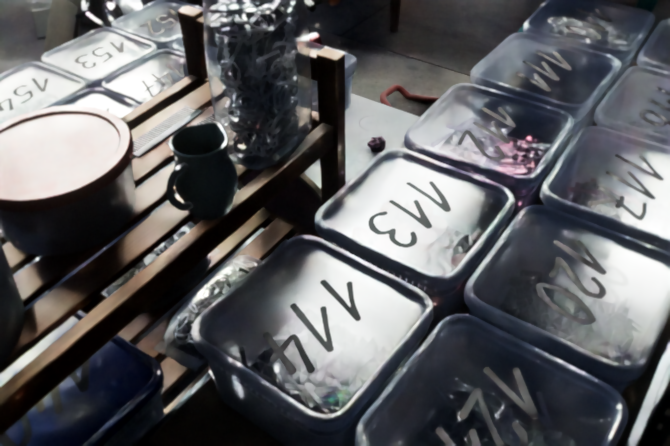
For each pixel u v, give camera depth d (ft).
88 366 2.479
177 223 2.483
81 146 2.376
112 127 2.464
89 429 2.281
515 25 11.250
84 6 11.158
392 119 4.834
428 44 10.768
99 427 2.287
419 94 9.612
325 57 2.751
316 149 2.899
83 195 2.199
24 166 2.291
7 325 1.996
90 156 2.329
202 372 2.889
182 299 3.559
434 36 10.977
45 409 2.342
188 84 3.248
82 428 2.285
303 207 3.637
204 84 3.244
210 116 3.018
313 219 3.686
